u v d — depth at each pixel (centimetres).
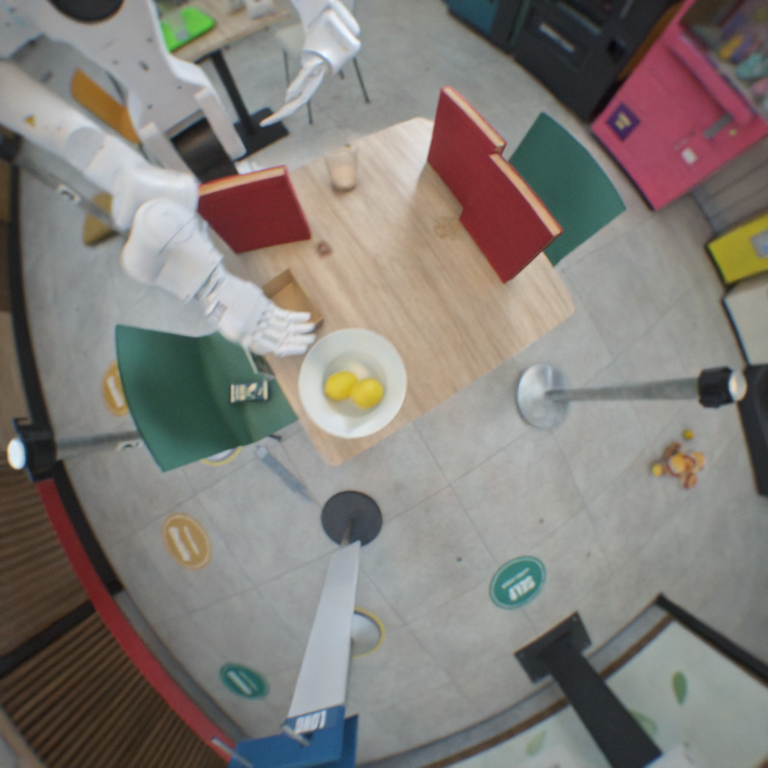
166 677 40.9
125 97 146.4
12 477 92.5
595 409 130.6
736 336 132.1
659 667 88.2
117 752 59.1
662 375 131.6
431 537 127.3
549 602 124.5
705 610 121.2
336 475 129.1
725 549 124.1
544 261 58.8
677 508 126.8
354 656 123.0
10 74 14.8
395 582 125.9
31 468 39.8
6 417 101.0
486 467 129.2
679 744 42.6
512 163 75.0
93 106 70.3
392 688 121.4
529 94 143.4
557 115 142.3
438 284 58.3
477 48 146.8
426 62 144.9
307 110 141.4
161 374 63.5
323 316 52.9
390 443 129.9
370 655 123.1
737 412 130.1
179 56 64.8
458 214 59.4
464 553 126.7
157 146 42.5
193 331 132.9
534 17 105.0
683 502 126.9
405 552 126.9
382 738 118.4
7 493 85.6
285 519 127.8
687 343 132.8
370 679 121.9
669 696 72.5
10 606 62.2
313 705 29.4
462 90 142.9
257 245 57.3
